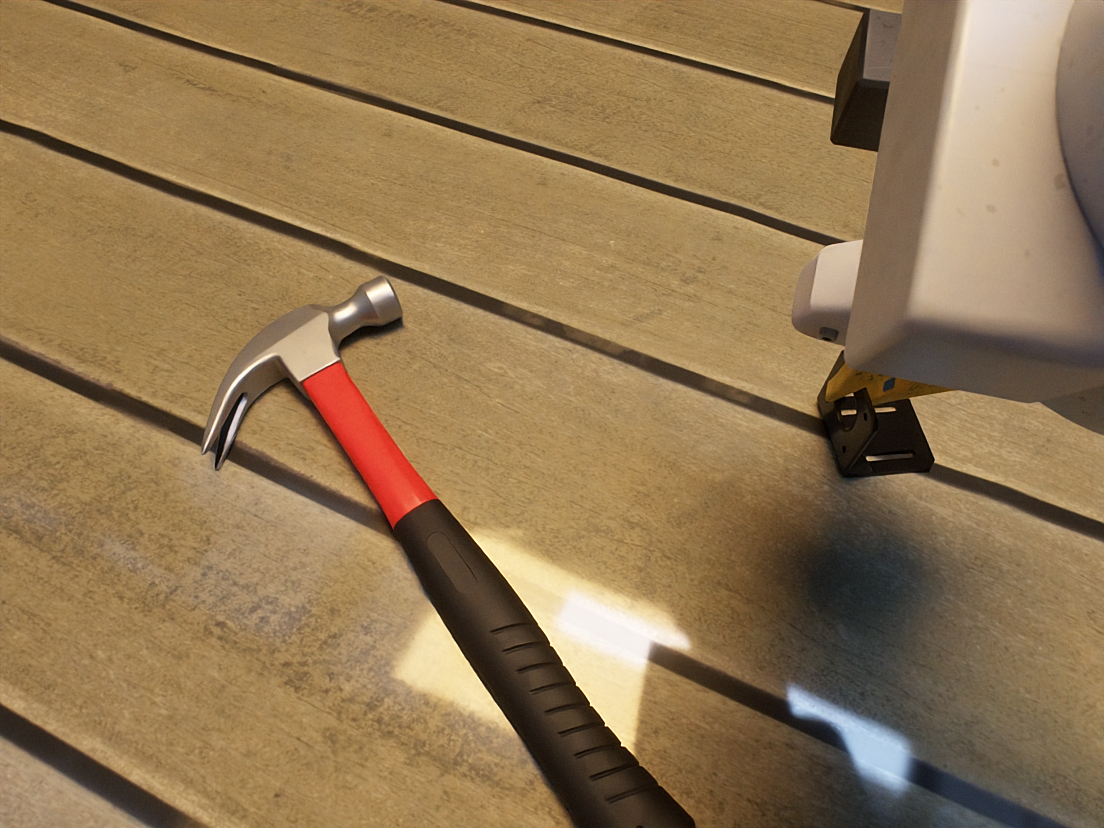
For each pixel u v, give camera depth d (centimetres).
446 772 30.1
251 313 43.6
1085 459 38.8
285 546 35.5
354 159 51.6
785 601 34.4
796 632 33.5
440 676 32.3
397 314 42.1
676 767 30.4
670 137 53.4
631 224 48.3
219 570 34.8
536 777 30.1
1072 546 36.1
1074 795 30.0
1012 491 37.7
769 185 50.7
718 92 56.6
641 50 59.7
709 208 49.2
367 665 32.5
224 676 32.1
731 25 62.0
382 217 48.3
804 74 58.2
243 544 35.5
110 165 50.9
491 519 36.5
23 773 29.9
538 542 35.8
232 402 38.0
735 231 48.1
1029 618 34.0
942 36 12.1
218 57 58.4
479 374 41.4
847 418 39.7
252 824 29.0
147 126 53.4
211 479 37.5
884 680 32.4
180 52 58.7
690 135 53.6
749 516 36.8
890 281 12.2
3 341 42.2
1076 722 31.6
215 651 32.7
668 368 41.8
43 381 40.7
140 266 45.6
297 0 63.3
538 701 29.7
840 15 63.2
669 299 44.7
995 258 10.9
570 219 48.4
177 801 29.4
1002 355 11.2
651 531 36.2
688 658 32.8
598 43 60.2
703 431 39.5
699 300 44.7
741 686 32.2
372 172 50.8
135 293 44.4
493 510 36.7
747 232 48.0
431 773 30.1
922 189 11.5
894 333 11.6
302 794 29.6
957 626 33.8
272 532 35.9
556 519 36.5
